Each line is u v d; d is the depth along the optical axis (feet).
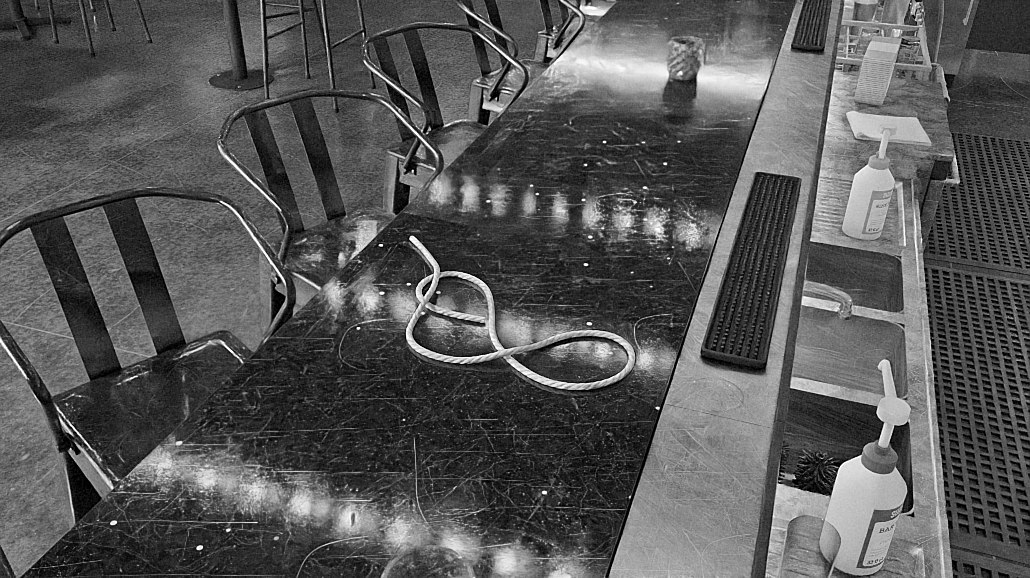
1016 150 14.711
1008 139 15.123
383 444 3.184
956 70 17.006
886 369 3.945
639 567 2.792
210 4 21.674
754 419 3.416
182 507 2.911
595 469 3.096
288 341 3.714
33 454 8.181
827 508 4.362
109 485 4.503
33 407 8.742
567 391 3.464
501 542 2.807
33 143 14.230
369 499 2.954
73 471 5.185
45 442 8.319
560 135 5.721
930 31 16.821
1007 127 15.675
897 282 6.460
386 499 2.955
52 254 5.051
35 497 7.730
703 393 3.545
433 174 6.702
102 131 14.724
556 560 2.750
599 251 4.425
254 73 17.316
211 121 15.222
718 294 4.112
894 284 6.567
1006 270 11.381
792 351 3.731
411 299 4.010
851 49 10.832
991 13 17.985
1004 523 7.658
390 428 3.258
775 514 4.354
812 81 6.868
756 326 3.939
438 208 4.795
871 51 8.480
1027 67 18.591
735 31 7.857
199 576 2.677
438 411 3.345
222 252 11.402
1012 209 12.862
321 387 3.456
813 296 6.915
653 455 3.230
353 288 4.081
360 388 3.455
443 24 8.559
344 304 3.964
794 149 5.710
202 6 21.498
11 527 7.441
